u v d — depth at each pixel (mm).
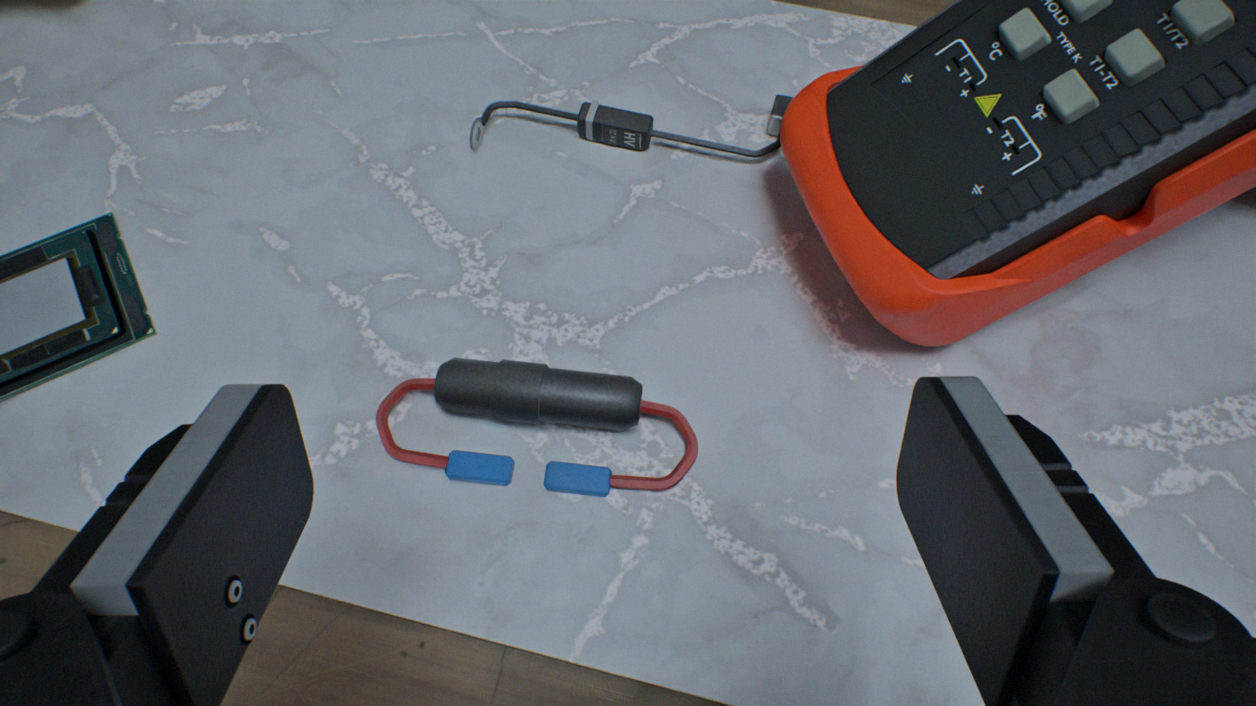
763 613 186
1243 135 164
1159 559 192
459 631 183
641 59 264
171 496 86
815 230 234
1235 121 160
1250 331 221
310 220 234
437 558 191
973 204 181
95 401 207
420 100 255
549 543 192
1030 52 181
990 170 181
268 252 229
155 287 223
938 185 186
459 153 245
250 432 97
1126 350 218
